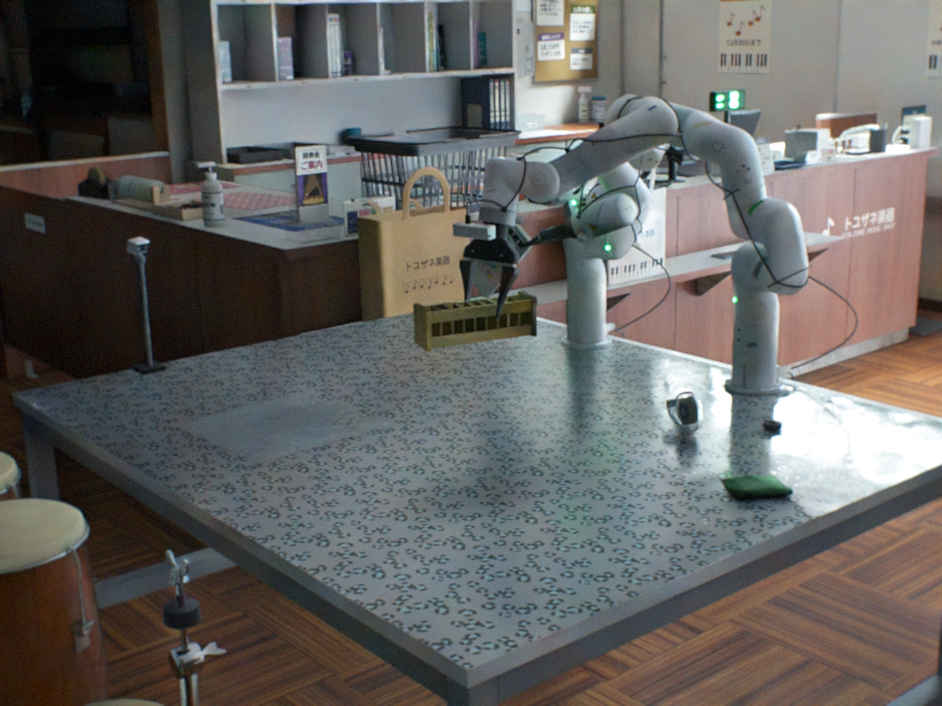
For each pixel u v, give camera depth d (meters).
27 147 7.235
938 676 2.462
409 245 3.532
